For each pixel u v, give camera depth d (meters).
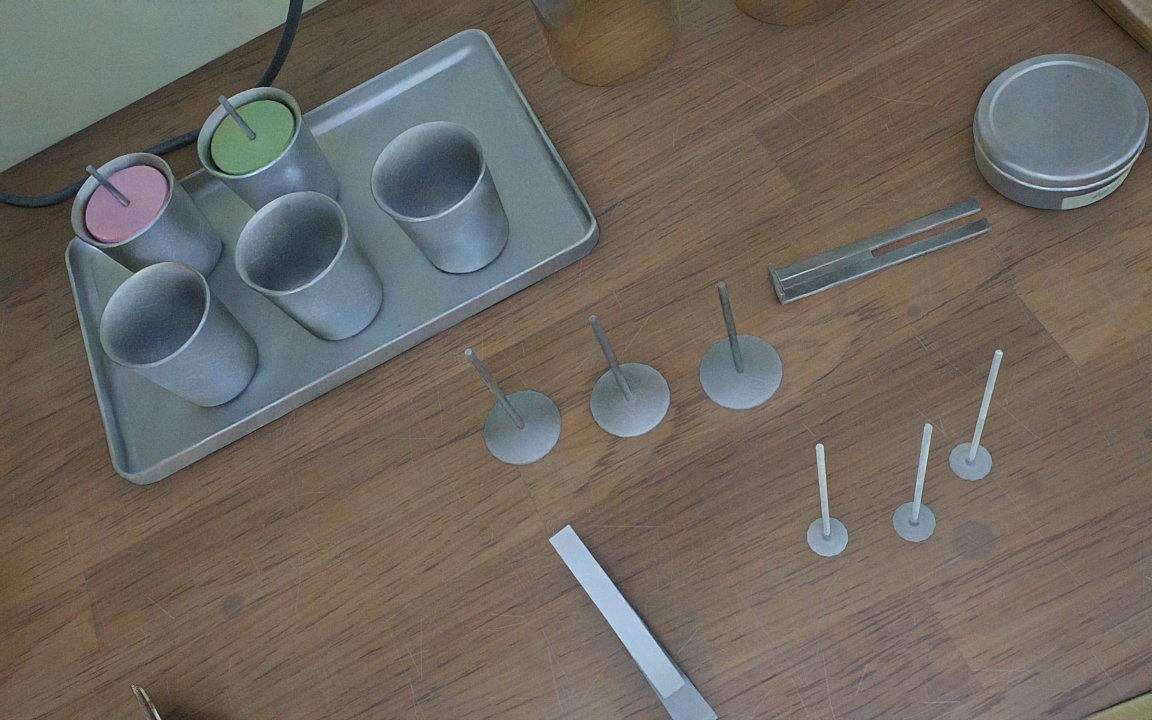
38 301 0.543
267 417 0.469
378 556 0.435
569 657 0.398
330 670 0.418
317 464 0.461
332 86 0.561
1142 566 0.366
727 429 0.424
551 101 0.521
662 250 0.468
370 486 0.450
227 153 0.483
